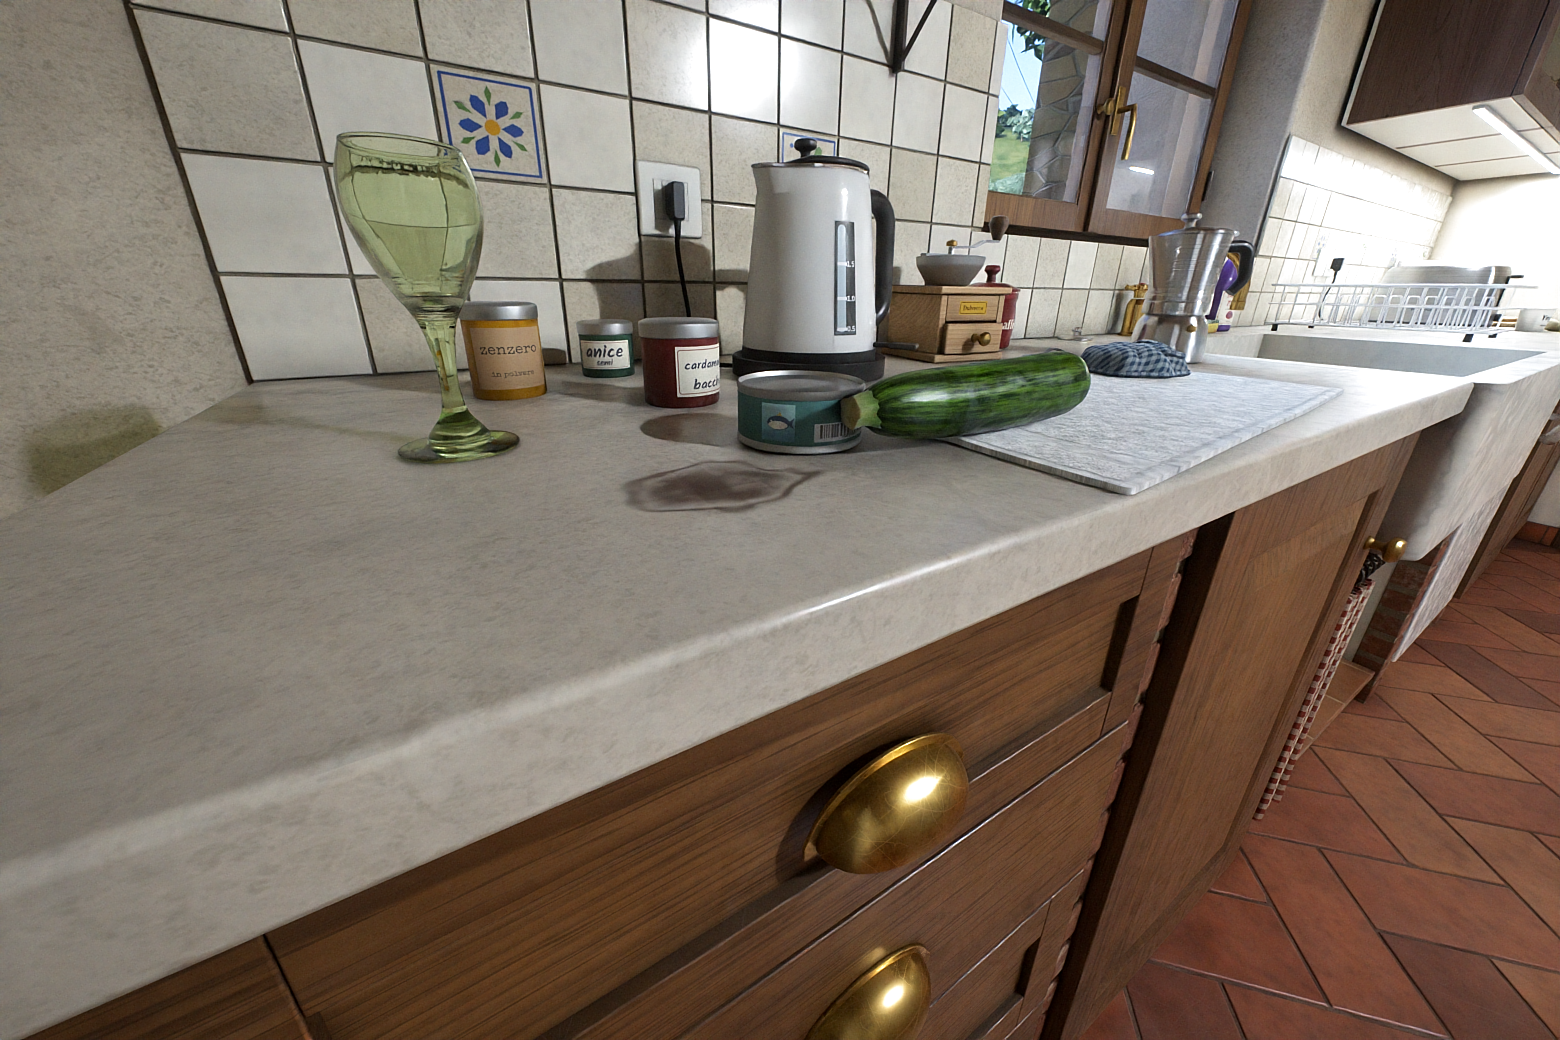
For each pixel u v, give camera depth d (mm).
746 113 702
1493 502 1435
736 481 284
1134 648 376
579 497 259
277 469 291
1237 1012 783
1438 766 1200
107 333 483
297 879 117
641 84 630
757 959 248
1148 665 450
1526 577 2015
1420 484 707
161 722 125
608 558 202
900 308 798
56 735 121
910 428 315
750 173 728
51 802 105
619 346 584
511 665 145
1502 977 830
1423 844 1027
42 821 102
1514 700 1398
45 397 476
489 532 222
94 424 496
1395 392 573
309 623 161
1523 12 1290
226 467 293
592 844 177
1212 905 920
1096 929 562
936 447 350
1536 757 1225
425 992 170
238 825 108
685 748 165
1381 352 1223
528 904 171
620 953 211
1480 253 2297
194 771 112
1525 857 1006
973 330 744
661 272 707
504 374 461
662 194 673
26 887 94
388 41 512
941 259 734
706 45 654
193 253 496
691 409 446
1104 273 1206
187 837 104
